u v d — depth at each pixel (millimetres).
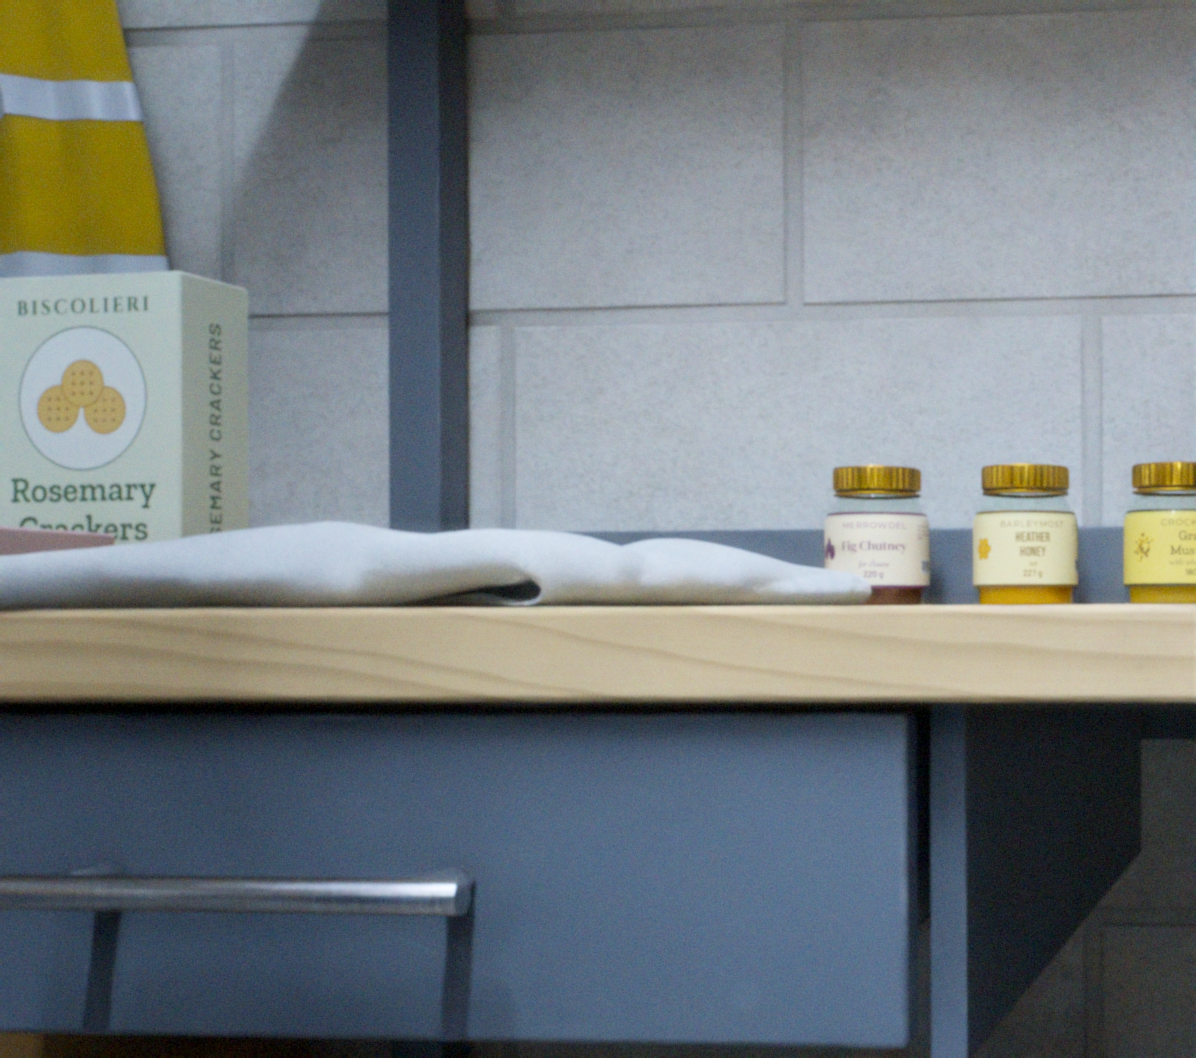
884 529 1118
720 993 586
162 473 860
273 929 601
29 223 1270
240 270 1336
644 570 646
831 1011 583
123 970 606
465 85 1320
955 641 567
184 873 604
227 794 603
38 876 566
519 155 1316
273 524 1334
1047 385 1279
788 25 1300
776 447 1298
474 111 1319
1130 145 1274
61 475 869
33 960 609
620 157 1309
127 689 593
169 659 592
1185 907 1270
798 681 572
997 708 659
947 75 1286
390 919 597
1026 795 720
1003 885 669
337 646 586
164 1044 1096
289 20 1333
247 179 1336
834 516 1127
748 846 586
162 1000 605
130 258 1281
